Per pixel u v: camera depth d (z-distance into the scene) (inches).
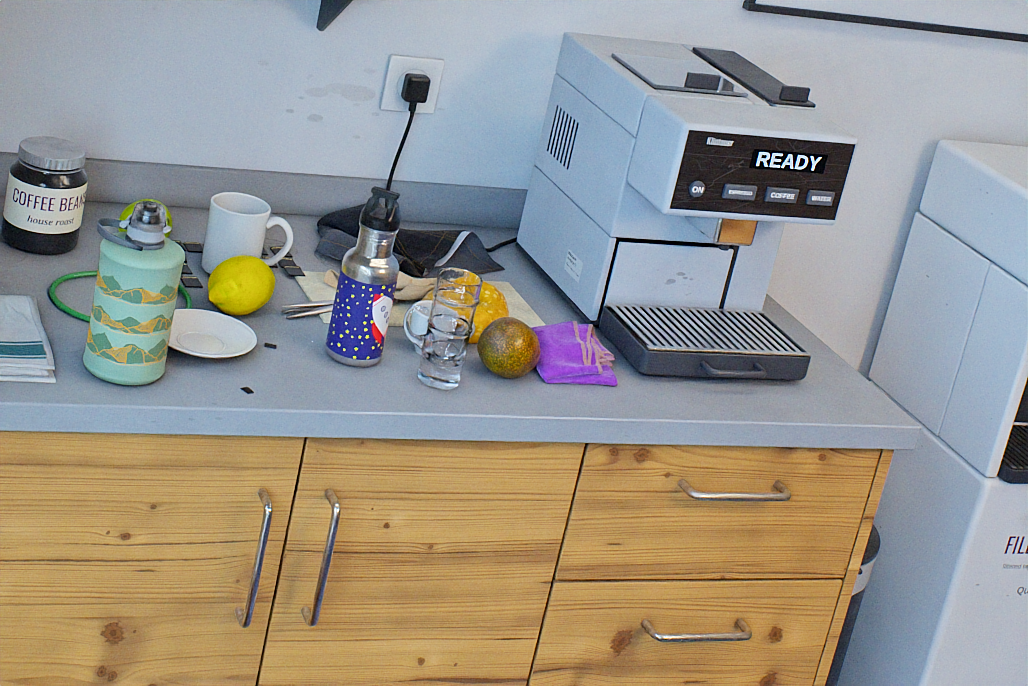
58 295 92.92
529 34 111.38
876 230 123.88
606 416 91.68
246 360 89.98
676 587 97.53
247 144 108.12
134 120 105.54
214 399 85.48
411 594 92.52
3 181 103.59
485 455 91.19
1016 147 122.63
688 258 101.56
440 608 93.34
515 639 95.40
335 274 101.10
